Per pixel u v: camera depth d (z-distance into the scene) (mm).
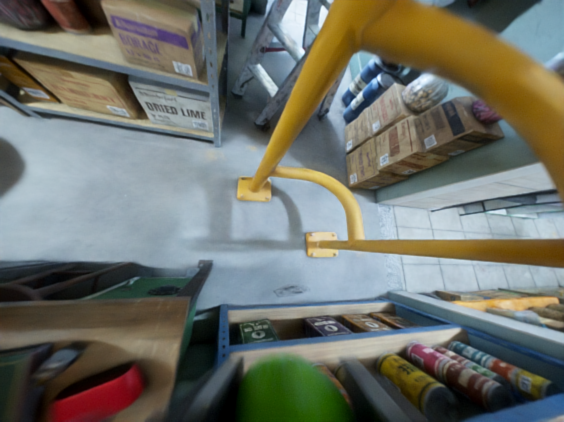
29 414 230
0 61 733
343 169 1493
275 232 1184
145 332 293
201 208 1107
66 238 896
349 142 1521
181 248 1015
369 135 1305
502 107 366
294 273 1137
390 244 678
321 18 2075
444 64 324
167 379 284
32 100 931
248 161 1286
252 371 63
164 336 298
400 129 1068
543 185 947
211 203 1131
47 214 905
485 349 785
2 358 232
